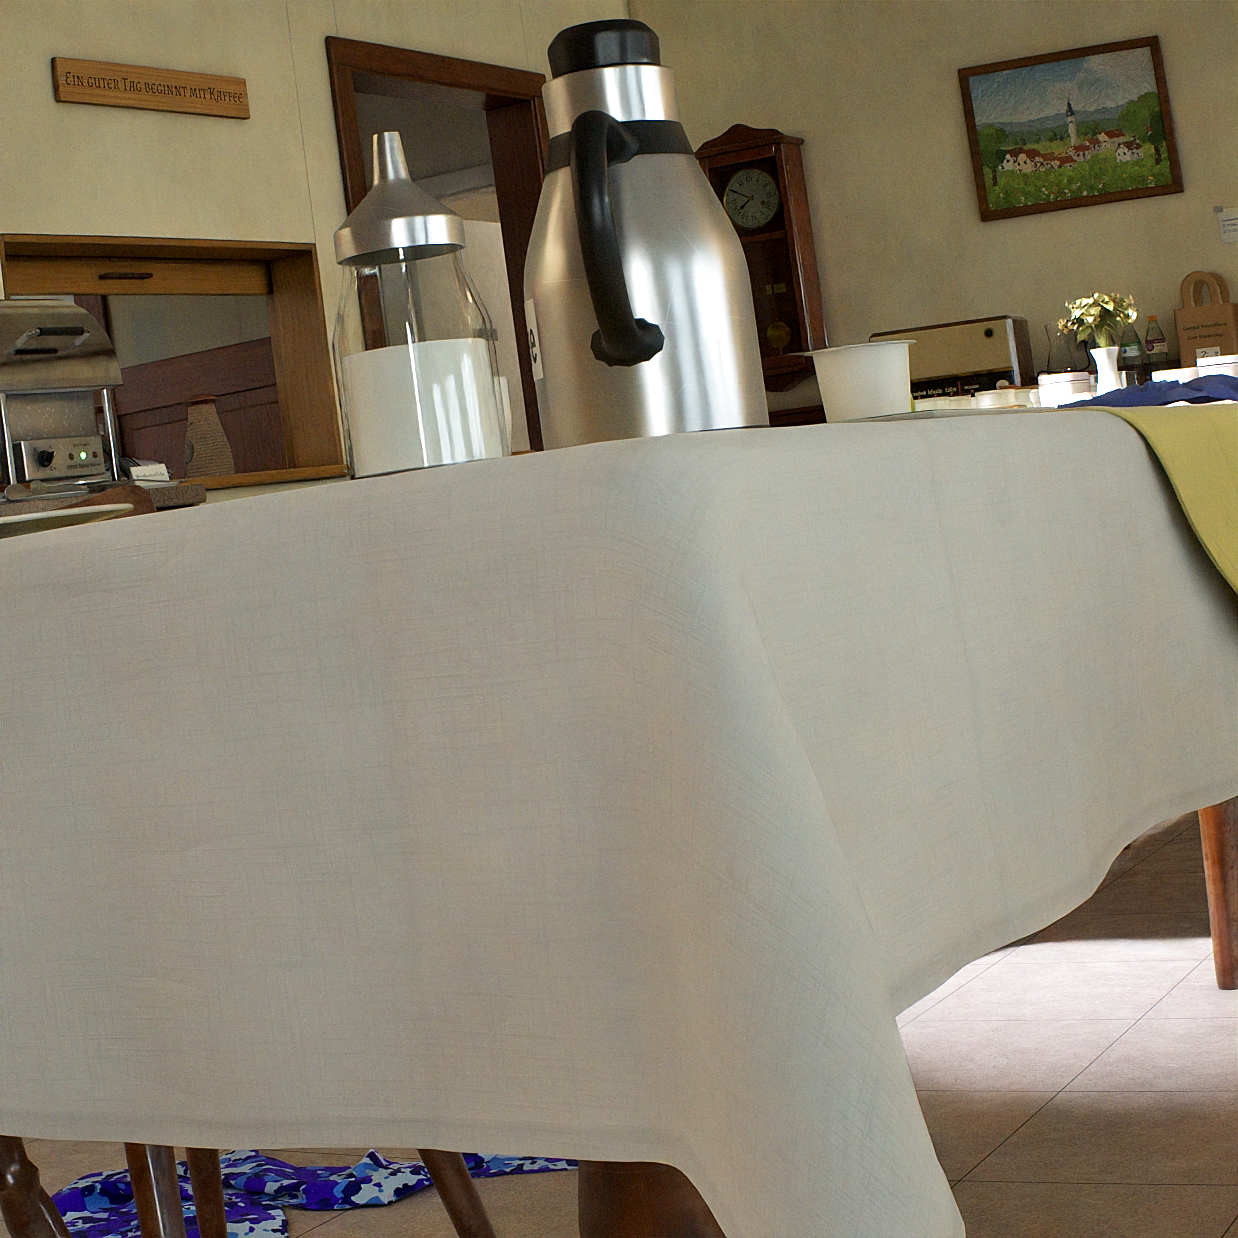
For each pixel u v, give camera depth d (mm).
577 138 1111
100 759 805
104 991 823
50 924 826
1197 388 1598
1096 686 973
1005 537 889
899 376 1472
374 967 751
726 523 680
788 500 719
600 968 692
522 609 698
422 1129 748
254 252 5771
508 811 708
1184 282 6382
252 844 768
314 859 756
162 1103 813
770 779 643
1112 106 6593
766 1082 623
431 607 720
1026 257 6847
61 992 828
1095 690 972
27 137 4993
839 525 750
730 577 671
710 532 675
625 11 7419
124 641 791
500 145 6931
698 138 7380
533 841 703
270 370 6365
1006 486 896
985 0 6758
